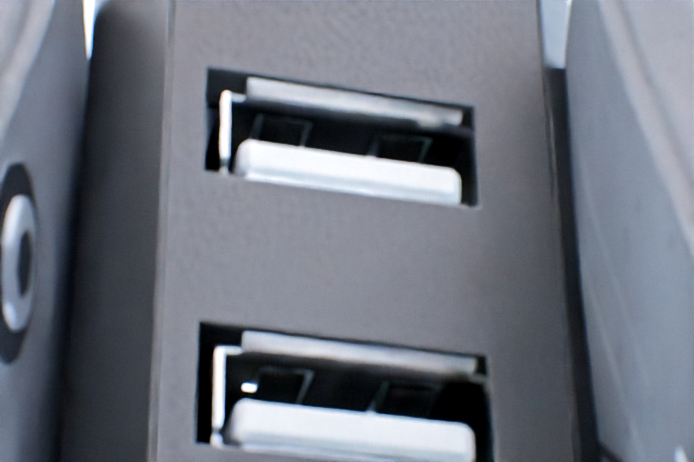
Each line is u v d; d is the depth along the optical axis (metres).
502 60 0.101
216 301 0.089
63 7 0.093
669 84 0.083
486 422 0.091
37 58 0.086
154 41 0.097
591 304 0.093
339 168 0.096
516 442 0.089
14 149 0.082
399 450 0.089
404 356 0.090
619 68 0.085
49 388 0.092
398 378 0.092
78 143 0.099
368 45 0.099
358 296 0.091
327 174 0.096
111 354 0.088
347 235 0.093
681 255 0.074
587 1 0.095
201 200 0.092
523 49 0.102
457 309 0.092
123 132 0.094
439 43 0.100
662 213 0.077
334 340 0.090
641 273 0.082
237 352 0.089
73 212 0.098
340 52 0.098
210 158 0.098
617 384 0.087
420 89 0.099
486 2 0.103
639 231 0.082
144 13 0.098
